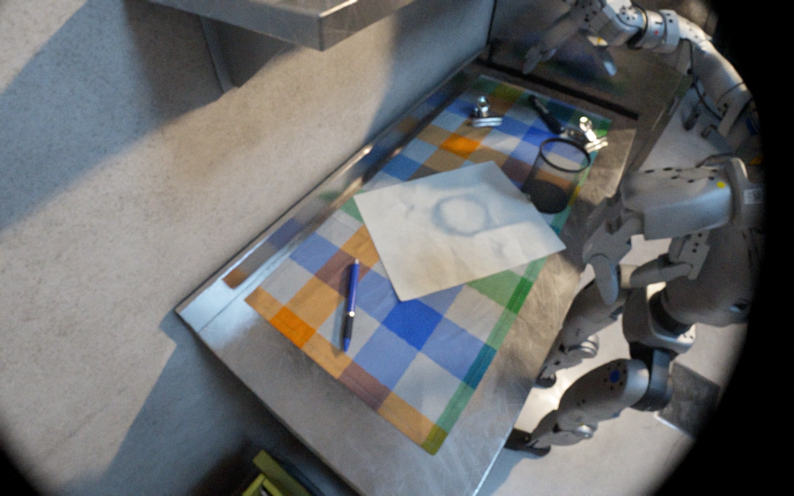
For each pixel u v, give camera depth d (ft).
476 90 2.785
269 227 1.782
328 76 1.611
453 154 2.300
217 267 1.611
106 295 1.202
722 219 0.791
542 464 3.523
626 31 1.653
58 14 0.740
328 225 1.964
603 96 2.605
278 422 3.263
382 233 1.909
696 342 4.176
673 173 0.914
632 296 2.245
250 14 0.584
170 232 1.313
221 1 0.611
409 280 1.716
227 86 1.204
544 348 1.472
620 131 2.403
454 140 2.392
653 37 1.664
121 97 0.956
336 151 1.943
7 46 0.683
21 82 0.743
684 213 0.812
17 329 0.976
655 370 1.943
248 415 2.644
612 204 1.082
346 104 1.818
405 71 2.134
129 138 1.030
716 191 0.783
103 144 0.975
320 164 1.880
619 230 0.922
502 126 2.470
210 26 1.052
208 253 1.524
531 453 3.599
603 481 3.317
